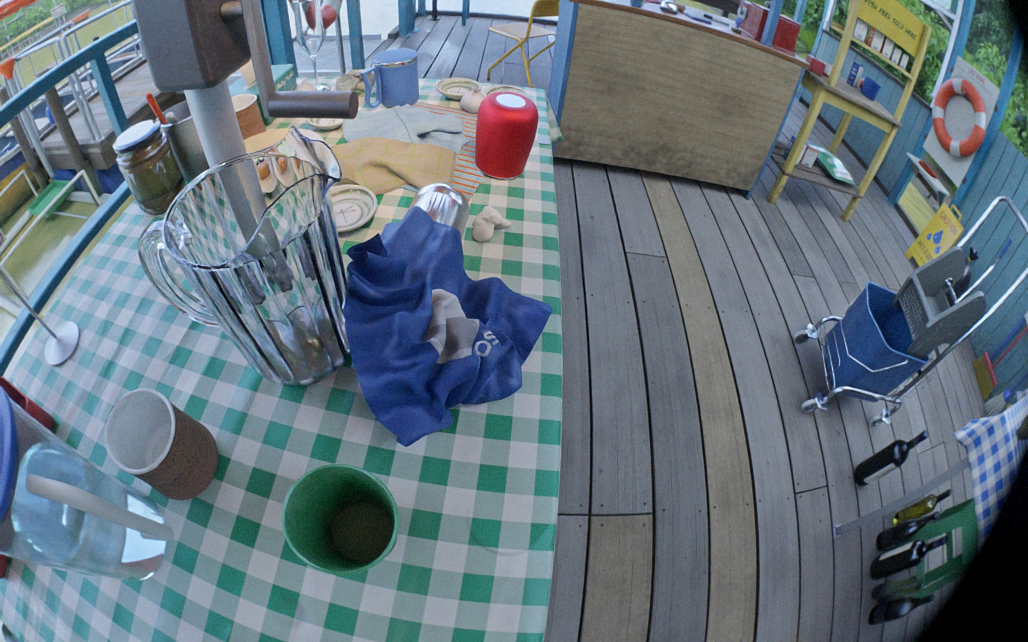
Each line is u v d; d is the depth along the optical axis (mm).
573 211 1720
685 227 1663
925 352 634
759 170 1696
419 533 282
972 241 1027
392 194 589
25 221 2405
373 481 236
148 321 418
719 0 2883
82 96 1974
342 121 703
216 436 329
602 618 663
